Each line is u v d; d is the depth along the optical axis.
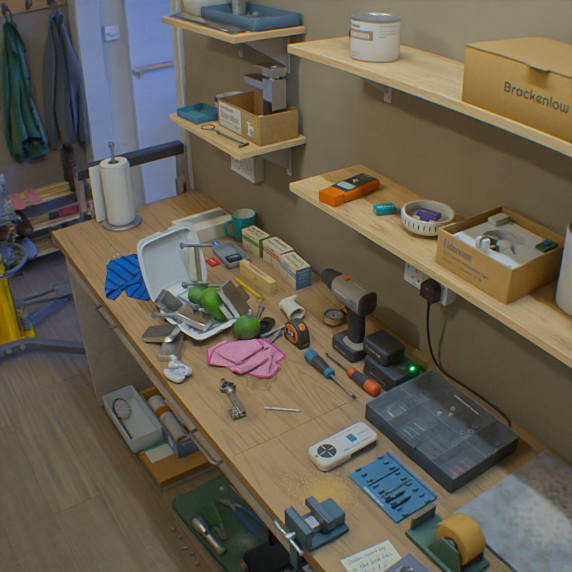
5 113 3.302
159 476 2.415
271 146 1.830
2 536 2.226
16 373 3.008
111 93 3.727
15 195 3.611
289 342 1.796
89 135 3.678
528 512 1.279
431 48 1.365
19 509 2.337
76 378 2.981
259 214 2.271
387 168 1.631
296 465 1.430
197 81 2.343
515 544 1.214
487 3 1.194
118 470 2.519
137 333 1.838
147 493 2.424
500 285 1.162
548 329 1.105
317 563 1.220
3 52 3.139
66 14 3.350
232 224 2.240
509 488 1.336
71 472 2.504
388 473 1.396
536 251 1.208
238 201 2.373
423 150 1.500
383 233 1.395
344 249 1.908
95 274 2.103
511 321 1.134
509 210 1.319
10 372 3.013
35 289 3.616
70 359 3.096
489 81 1.003
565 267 1.112
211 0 1.854
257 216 2.288
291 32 1.690
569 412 1.362
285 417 1.556
